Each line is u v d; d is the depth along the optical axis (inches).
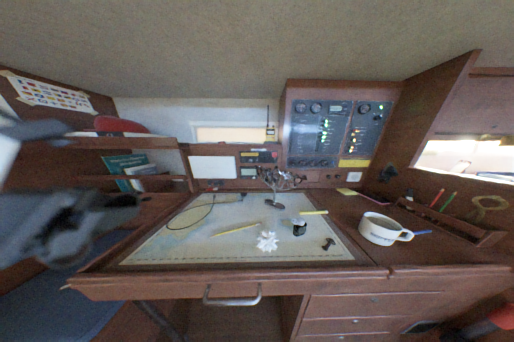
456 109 18.59
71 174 21.16
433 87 16.35
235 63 15.42
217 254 11.10
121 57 14.22
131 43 12.21
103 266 9.96
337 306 11.72
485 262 10.62
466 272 9.39
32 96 17.52
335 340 16.50
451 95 15.07
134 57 14.23
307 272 8.98
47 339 11.88
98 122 19.75
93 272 9.50
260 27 10.58
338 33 11.21
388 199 22.11
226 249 11.63
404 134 19.68
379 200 21.37
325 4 8.83
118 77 18.58
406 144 19.39
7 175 15.86
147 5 8.83
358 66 16.17
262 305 23.86
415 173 18.22
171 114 28.44
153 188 25.53
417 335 16.85
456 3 8.82
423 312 13.23
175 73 17.58
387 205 20.15
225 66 16.02
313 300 11.00
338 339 16.34
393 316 13.34
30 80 17.37
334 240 12.82
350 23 10.27
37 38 11.57
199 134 29.38
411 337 17.18
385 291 10.64
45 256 3.43
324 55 14.07
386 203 20.49
